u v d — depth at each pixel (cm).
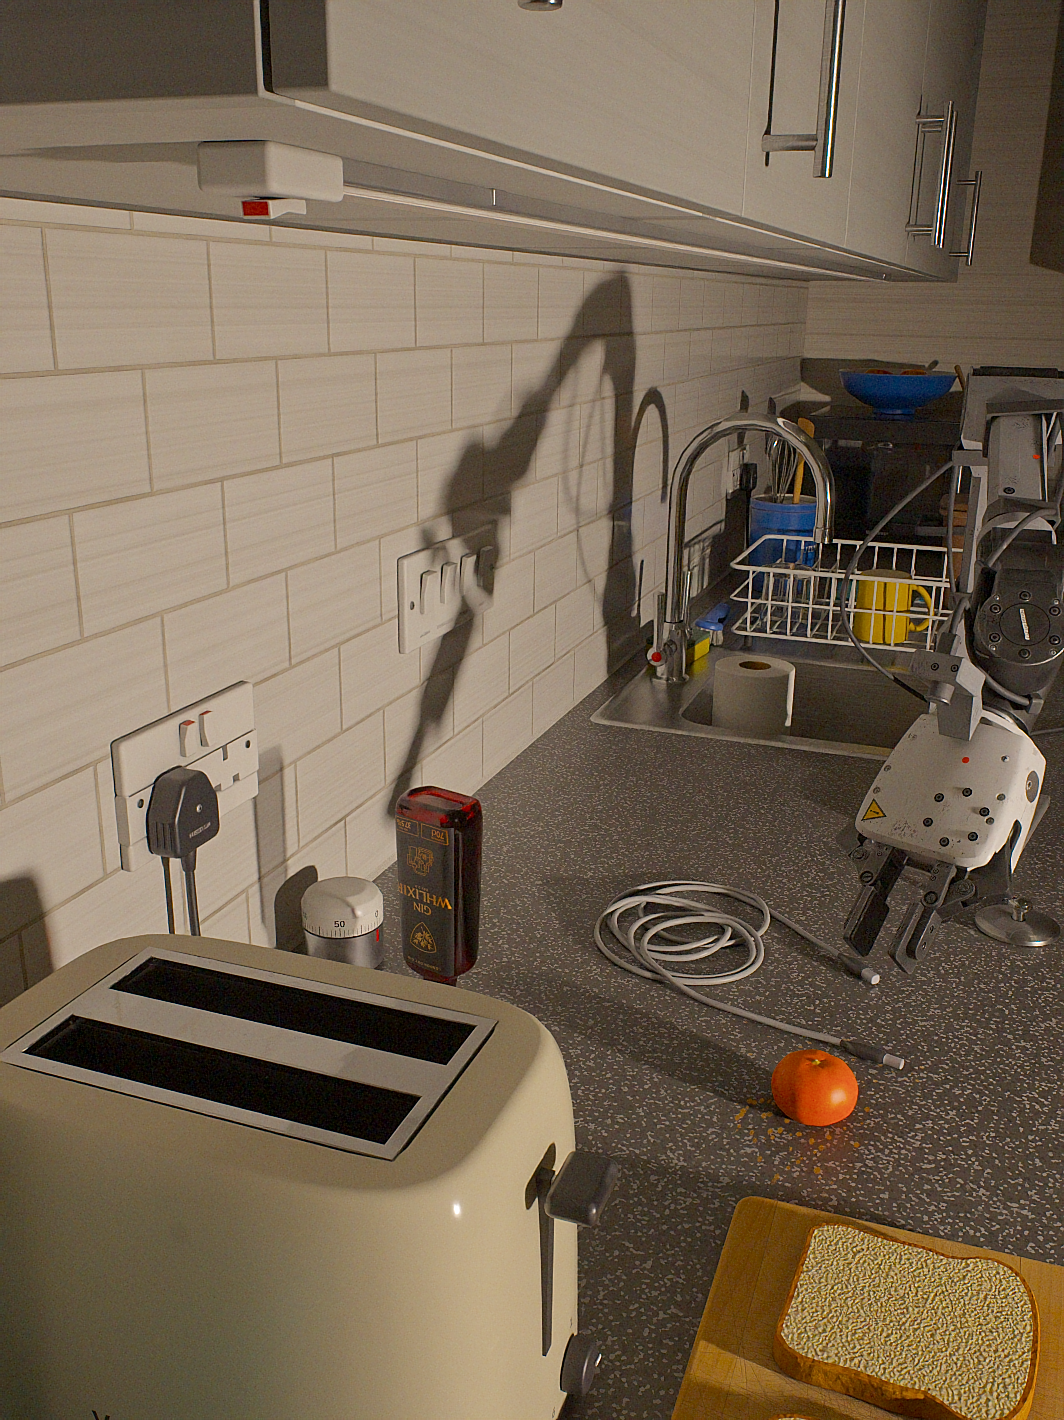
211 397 83.2
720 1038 90.2
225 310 83.5
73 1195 49.2
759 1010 93.9
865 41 114.1
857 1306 61.6
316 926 96.1
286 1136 48.5
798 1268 64.0
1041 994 96.8
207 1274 47.7
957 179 244.7
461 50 38.5
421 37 36.1
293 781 99.2
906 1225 72.2
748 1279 65.0
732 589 231.0
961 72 222.1
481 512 127.9
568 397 148.2
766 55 77.4
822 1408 57.5
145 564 78.8
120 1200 48.4
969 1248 67.4
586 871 116.2
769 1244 67.4
